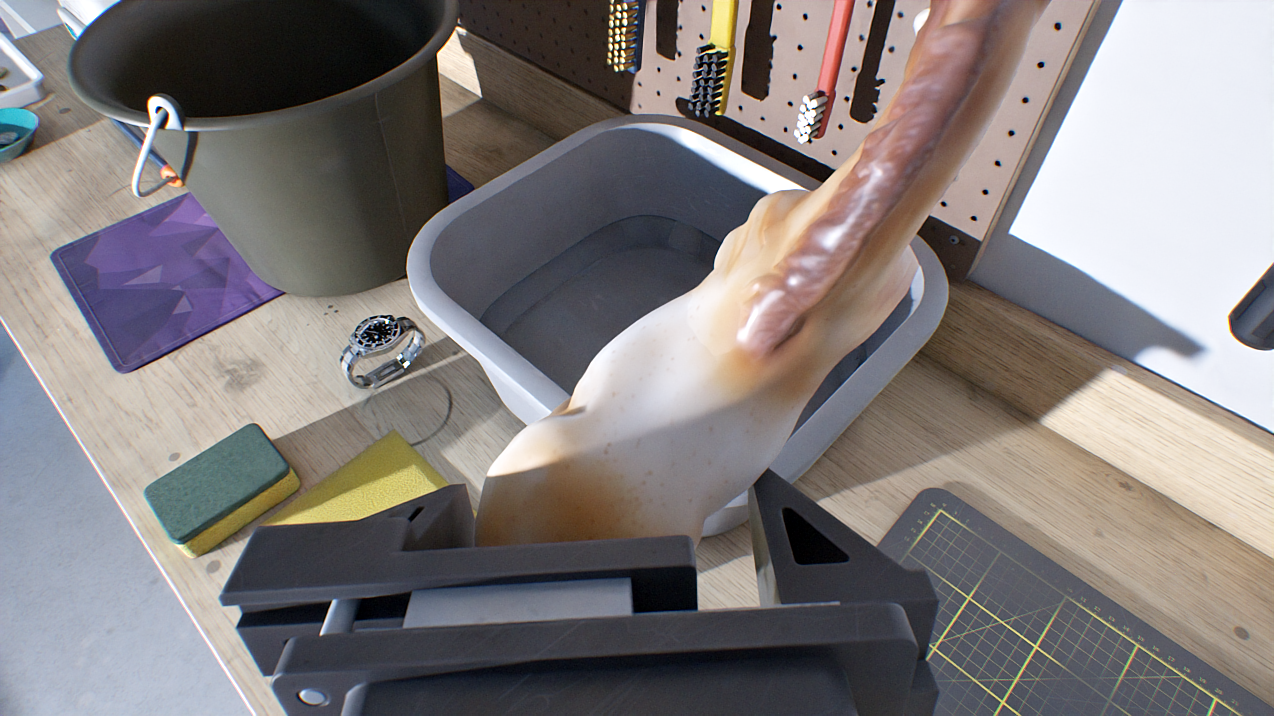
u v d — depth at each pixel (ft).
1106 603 1.762
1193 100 1.485
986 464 2.027
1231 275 1.614
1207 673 1.656
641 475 0.532
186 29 2.343
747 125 2.249
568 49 2.652
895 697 0.414
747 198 2.199
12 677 4.525
